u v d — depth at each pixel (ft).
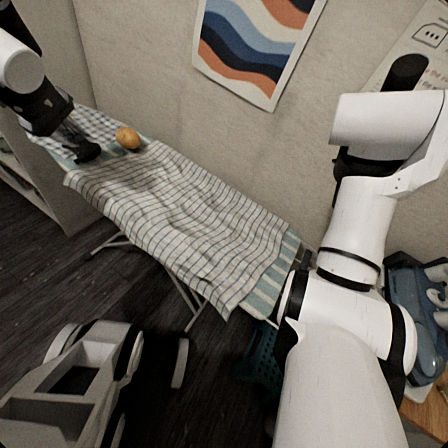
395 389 0.596
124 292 3.997
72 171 1.950
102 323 1.984
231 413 3.349
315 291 0.792
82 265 4.091
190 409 3.246
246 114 2.041
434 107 0.709
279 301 3.749
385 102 0.767
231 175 2.608
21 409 1.169
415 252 1.967
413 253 1.982
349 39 1.383
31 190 4.473
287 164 2.124
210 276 1.683
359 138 0.842
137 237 1.795
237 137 2.245
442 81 1.277
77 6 2.351
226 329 4.087
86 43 2.593
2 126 2.453
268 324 3.668
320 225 2.344
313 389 0.499
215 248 1.871
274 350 0.786
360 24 1.323
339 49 1.433
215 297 1.712
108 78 2.742
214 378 3.558
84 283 3.907
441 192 1.603
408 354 0.646
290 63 1.601
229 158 2.469
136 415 2.670
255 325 4.091
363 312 0.719
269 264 1.920
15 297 3.519
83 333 1.846
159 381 2.920
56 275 3.867
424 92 0.739
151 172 2.244
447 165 0.710
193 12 1.769
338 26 1.375
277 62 1.644
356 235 0.801
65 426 1.227
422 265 1.778
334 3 1.329
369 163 0.959
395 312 0.713
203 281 1.700
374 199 0.777
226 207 2.225
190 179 2.343
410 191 0.748
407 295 1.692
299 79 1.646
